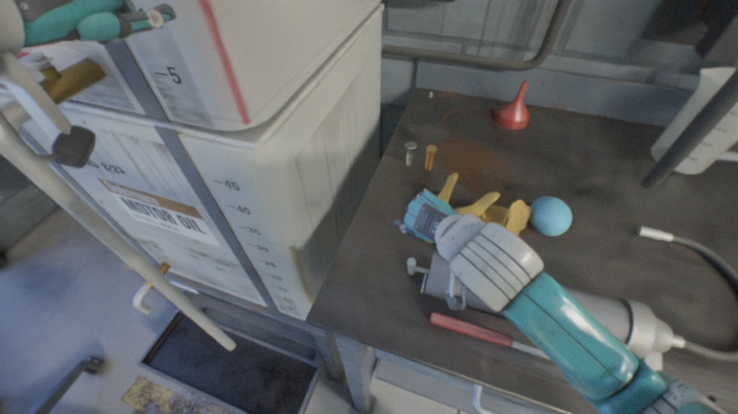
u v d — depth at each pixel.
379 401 1.141
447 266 0.419
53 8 0.159
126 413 1.131
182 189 0.516
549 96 0.742
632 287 0.457
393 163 0.647
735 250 0.492
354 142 0.719
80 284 1.480
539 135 0.696
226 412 1.128
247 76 0.334
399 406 1.129
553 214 0.481
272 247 0.563
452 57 0.705
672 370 0.384
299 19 0.390
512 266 0.251
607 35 0.639
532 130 0.708
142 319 1.362
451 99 0.800
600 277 0.469
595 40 0.652
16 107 0.299
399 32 0.778
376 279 0.477
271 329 1.162
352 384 0.770
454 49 0.763
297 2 0.377
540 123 0.725
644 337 0.353
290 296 0.726
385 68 0.858
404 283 0.471
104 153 0.518
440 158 0.653
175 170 0.477
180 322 1.198
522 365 0.393
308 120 0.479
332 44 0.493
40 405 1.026
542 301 0.257
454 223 0.326
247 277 0.732
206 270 0.805
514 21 0.678
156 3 0.271
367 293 0.462
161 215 0.631
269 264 0.626
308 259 0.628
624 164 0.629
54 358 1.261
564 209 0.484
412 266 0.429
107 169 0.558
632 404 0.249
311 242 0.614
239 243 0.595
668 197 0.569
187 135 0.408
